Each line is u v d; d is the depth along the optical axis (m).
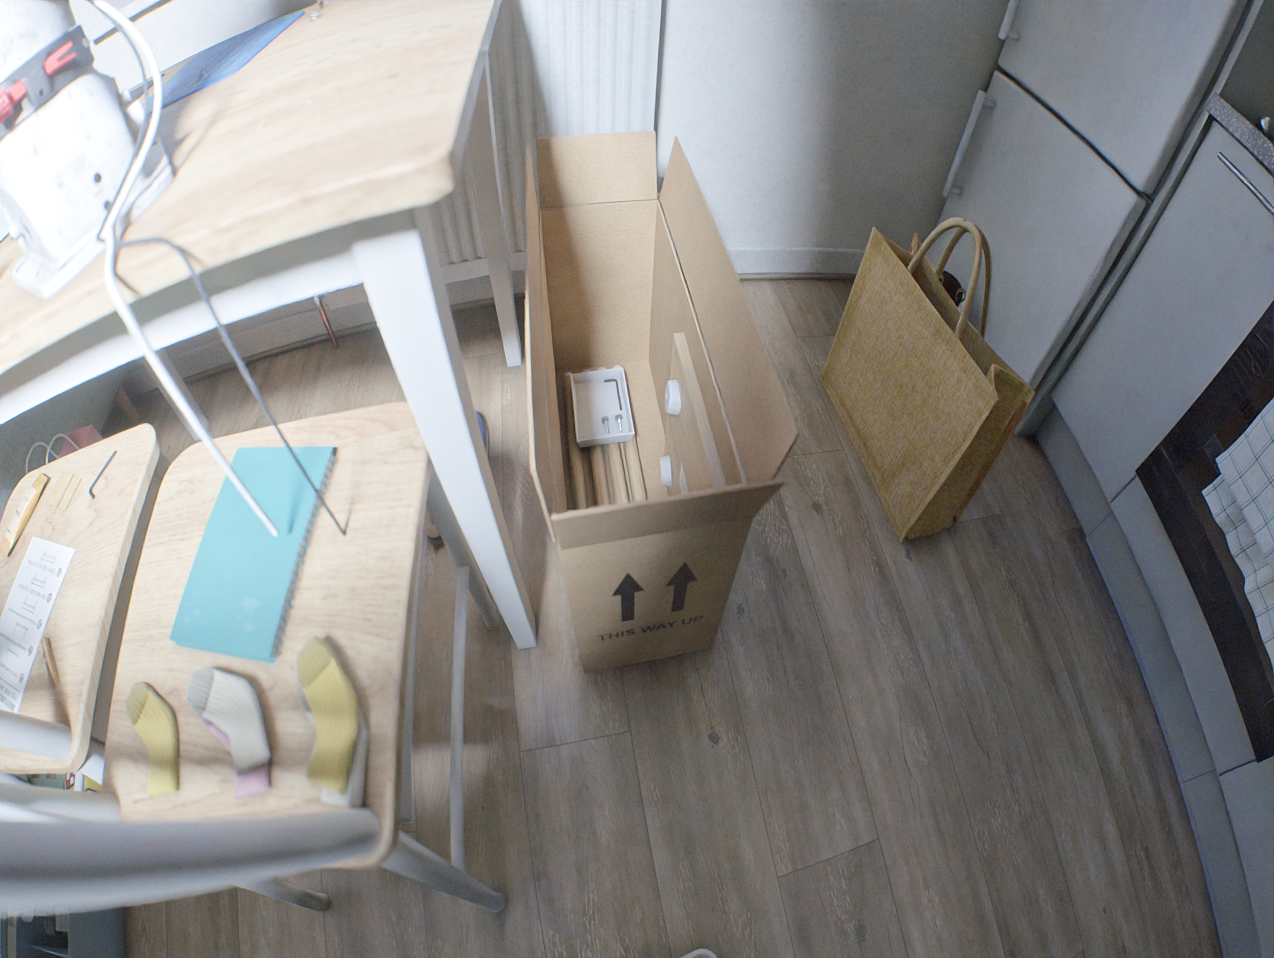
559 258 0.972
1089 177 0.841
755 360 0.605
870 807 0.828
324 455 0.482
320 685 0.371
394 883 0.685
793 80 1.031
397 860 0.375
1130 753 0.898
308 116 0.297
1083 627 1.036
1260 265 0.553
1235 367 0.627
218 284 0.295
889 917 0.743
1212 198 0.615
